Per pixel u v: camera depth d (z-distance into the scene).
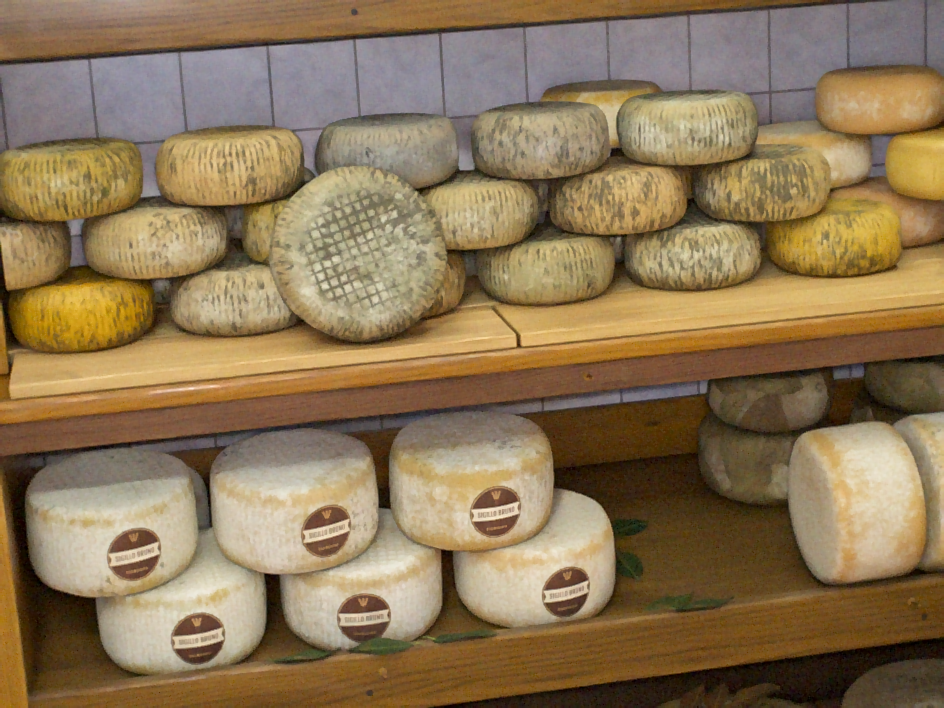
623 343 1.883
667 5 1.944
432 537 1.951
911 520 1.972
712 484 2.264
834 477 1.972
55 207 1.840
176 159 1.881
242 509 1.893
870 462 1.980
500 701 2.439
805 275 2.054
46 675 1.934
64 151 1.858
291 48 2.192
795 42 2.310
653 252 1.999
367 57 2.211
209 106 2.189
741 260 2.001
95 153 1.853
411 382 1.856
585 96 2.126
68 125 2.163
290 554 1.898
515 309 1.973
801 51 2.314
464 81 2.241
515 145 1.926
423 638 1.980
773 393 2.187
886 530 1.968
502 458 1.937
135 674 1.930
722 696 2.237
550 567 1.951
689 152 1.961
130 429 1.811
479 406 2.339
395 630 1.945
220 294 1.897
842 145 2.168
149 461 1.959
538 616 1.969
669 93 2.047
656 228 1.982
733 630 1.987
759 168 1.985
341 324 1.827
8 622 1.824
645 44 2.273
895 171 2.097
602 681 1.971
